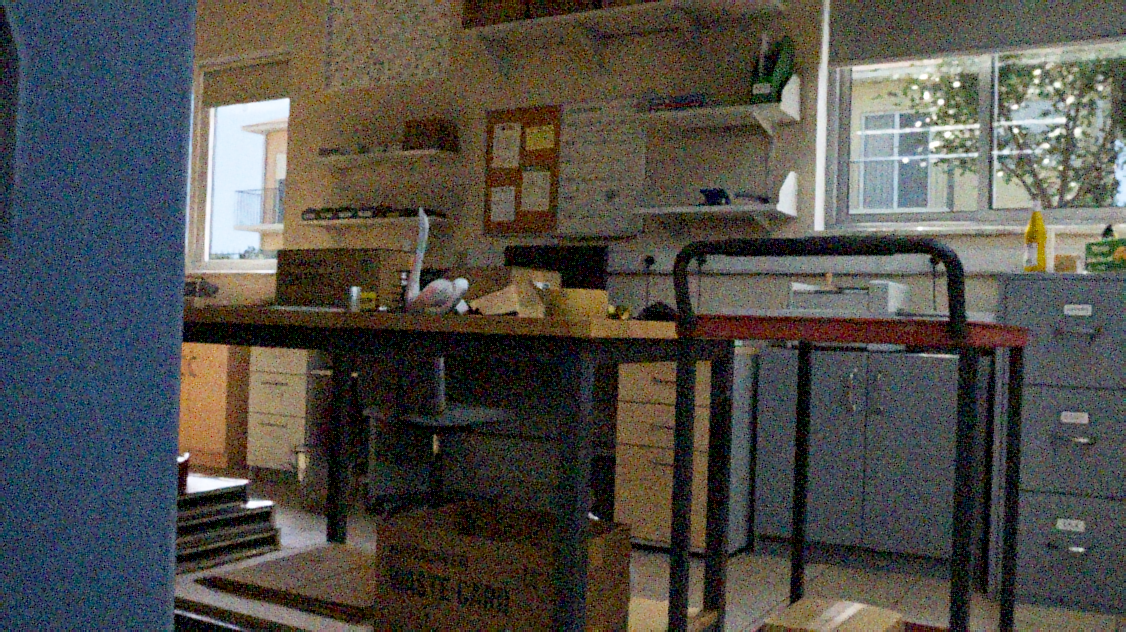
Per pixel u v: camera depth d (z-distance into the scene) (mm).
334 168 5305
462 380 4743
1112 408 2932
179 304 73
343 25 5298
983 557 3250
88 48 66
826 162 4132
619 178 4449
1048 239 3265
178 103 72
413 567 1865
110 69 67
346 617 1997
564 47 4621
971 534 1357
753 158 4154
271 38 5569
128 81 68
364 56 5219
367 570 2322
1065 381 2998
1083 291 2980
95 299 67
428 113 5003
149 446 71
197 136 5991
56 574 64
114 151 68
